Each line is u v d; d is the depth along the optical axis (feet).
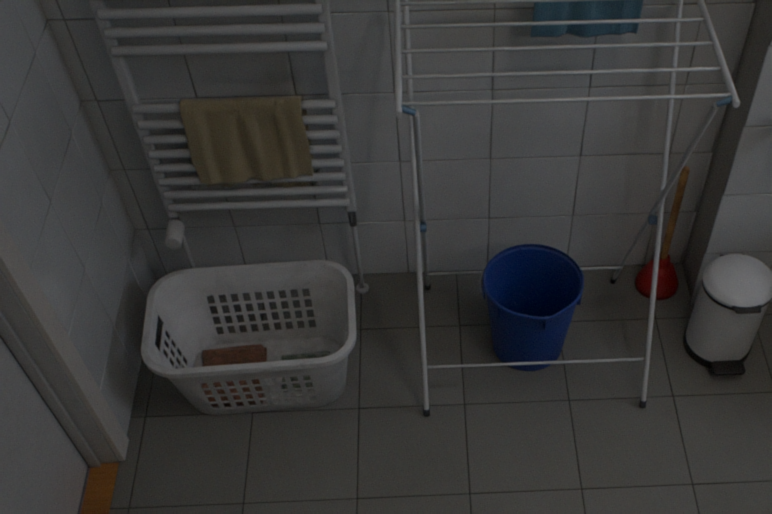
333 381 7.612
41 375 6.531
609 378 8.134
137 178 7.712
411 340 8.368
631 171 7.928
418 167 6.037
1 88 5.734
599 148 7.698
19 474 6.323
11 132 5.846
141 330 8.247
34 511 6.530
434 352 8.289
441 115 7.337
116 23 6.532
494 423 7.848
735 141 7.223
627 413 7.916
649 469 7.592
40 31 6.353
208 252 8.480
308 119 6.996
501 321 7.640
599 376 8.147
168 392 8.019
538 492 7.461
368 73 6.980
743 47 6.950
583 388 8.071
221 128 6.979
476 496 7.438
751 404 7.976
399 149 7.606
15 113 5.915
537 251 7.874
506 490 7.470
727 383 8.106
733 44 6.933
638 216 8.379
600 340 8.382
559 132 7.539
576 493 7.457
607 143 7.659
